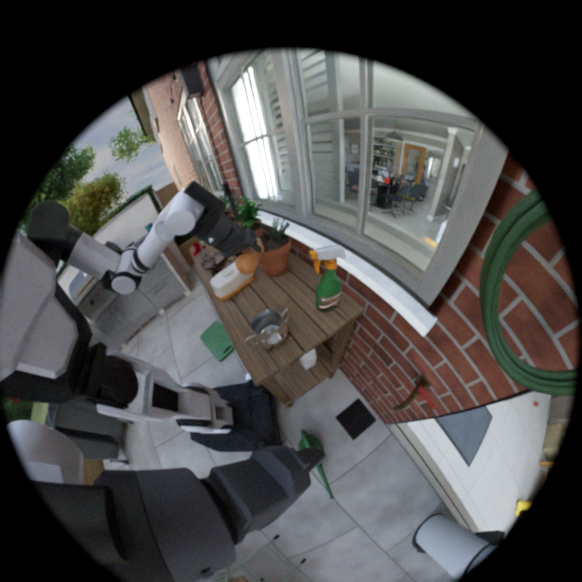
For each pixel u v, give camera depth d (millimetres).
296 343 497
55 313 99
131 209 1005
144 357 1536
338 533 617
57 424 349
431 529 373
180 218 227
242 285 629
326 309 521
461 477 569
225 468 97
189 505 53
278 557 492
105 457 709
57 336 105
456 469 626
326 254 356
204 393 595
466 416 808
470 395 288
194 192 214
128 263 289
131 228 1174
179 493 57
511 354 108
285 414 1124
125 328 1515
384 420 961
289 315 496
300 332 513
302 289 596
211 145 586
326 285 443
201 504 58
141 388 1346
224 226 320
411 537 440
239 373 1313
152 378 379
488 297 120
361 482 807
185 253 2052
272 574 432
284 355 484
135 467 918
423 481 682
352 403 1091
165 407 430
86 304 935
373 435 959
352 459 905
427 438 844
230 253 420
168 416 385
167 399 452
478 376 250
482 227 114
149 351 1565
